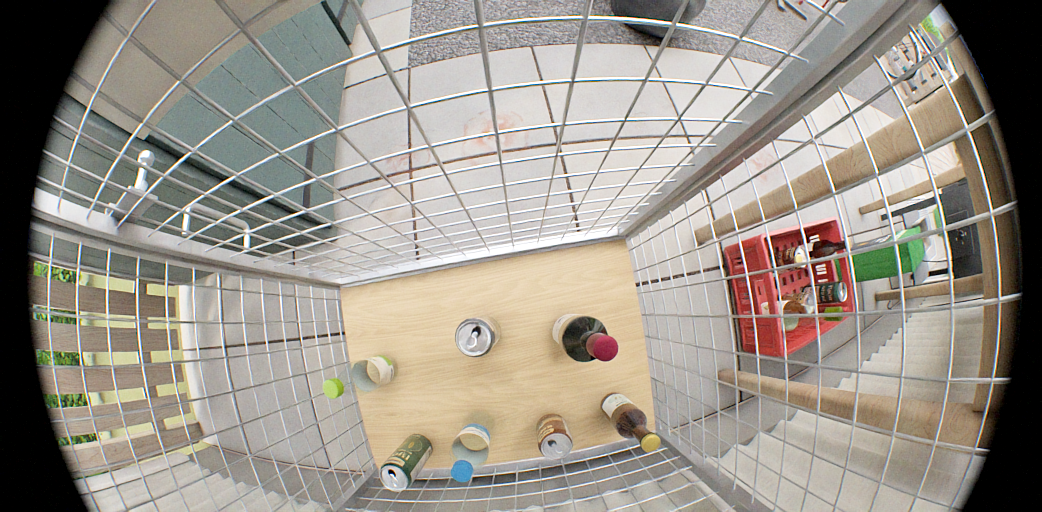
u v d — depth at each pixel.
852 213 0.767
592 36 0.825
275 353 0.696
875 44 0.057
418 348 0.631
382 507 0.498
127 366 0.108
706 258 0.736
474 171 0.758
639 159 0.767
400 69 0.804
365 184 0.755
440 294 0.646
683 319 0.717
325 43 0.597
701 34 0.846
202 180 0.280
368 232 0.739
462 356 0.630
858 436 0.291
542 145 0.772
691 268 0.733
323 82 0.620
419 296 0.645
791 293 0.713
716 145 0.265
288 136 0.494
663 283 0.728
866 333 0.680
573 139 0.772
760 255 0.581
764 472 0.374
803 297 0.605
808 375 0.655
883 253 0.498
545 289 0.648
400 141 0.769
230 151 0.325
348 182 0.755
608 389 0.623
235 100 0.314
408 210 0.745
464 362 0.629
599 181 0.758
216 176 0.310
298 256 0.730
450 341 0.634
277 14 0.070
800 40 0.099
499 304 0.644
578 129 0.776
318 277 0.531
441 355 0.630
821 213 0.761
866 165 0.212
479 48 0.813
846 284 0.573
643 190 0.756
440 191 0.752
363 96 0.792
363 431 0.676
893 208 0.782
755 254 0.606
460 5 0.846
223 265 0.295
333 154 0.699
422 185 0.754
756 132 0.217
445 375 0.625
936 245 0.774
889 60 0.888
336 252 0.732
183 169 0.235
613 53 0.816
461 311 0.642
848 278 0.562
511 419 0.615
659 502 0.411
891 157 0.164
